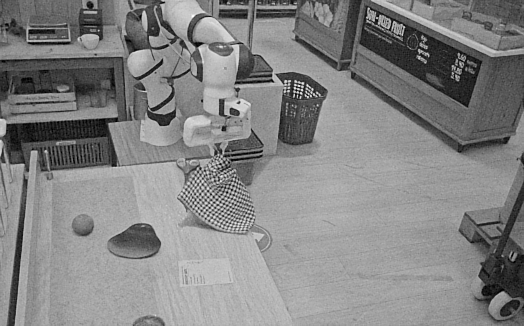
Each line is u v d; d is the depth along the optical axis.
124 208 1.712
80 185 1.800
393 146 4.139
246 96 3.546
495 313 2.594
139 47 3.314
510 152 4.217
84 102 3.273
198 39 1.643
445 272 2.931
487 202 3.569
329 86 5.067
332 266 2.896
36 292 1.379
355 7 5.121
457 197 3.591
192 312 1.366
